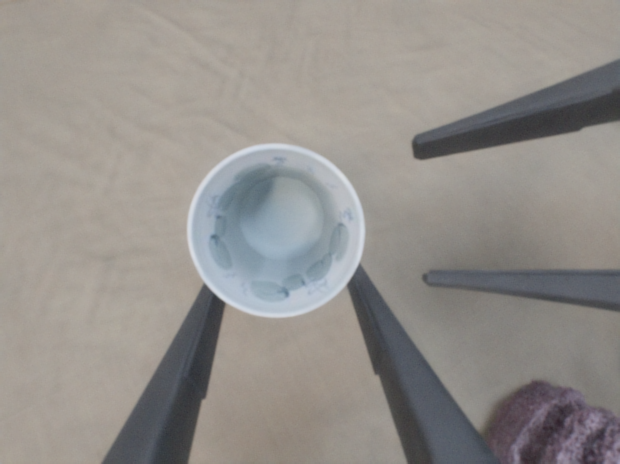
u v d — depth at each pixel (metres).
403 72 0.295
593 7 0.381
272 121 0.255
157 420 0.058
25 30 0.245
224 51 0.270
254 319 0.205
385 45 0.303
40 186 0.210
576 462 0.154
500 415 0.211
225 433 0.183
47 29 0.249
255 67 0.269
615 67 0.069
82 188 0.214
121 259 0.204
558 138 0.301
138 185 0.221
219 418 0.185
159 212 0.217
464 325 0.227
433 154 0.102
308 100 0.267
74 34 0.251
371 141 0.264
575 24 0.364
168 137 0.236
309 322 0.210
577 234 0.269
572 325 0.241
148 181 0.223
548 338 0.234
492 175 0.274
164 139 0.235
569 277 0.062
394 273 0.231
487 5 0.348
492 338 0.227
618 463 0.146
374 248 0.234
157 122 0.238
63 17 0.255
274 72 0.271
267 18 0.289
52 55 0.242
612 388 0.230
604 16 0.379
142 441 0.054
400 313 0.222
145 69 0.251
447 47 0.316
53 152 0.218
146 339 0.192
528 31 0.345
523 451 0.174
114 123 0.233
